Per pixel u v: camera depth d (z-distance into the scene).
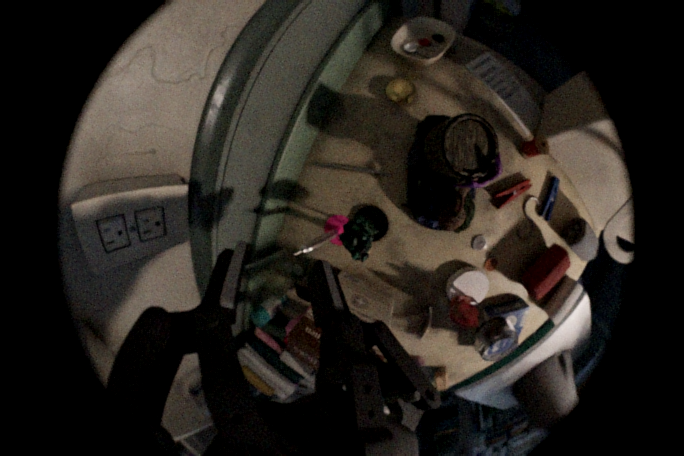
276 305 0.320
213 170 0.133
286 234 0.313
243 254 0.062
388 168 0.212
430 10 0.363
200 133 0.098
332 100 0.208
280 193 0.253
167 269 0.127
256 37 0.067
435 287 0.224
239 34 0.056
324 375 0.051
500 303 0.180
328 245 0.280
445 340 0.234
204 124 0.096
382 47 0.157
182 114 0.073
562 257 0.090
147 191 0.061
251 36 0.063
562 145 0.066
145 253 0.073
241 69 0.085
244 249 0.065
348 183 0.240
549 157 0.102
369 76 0.182
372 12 0.101
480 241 0.181
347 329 0.060
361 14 0.102
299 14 0.071
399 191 0.215
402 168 0.205
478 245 0.183
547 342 0.119
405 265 0.236
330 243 0.278
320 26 0.100
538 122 0.095
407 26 0.115
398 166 0.207
